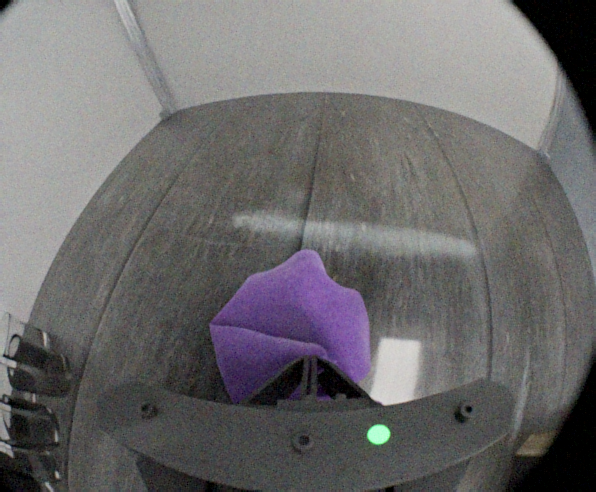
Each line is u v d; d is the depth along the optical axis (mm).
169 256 263
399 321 167
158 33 358
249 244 247
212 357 187
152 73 459
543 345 74
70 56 222
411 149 283
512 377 85
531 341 90
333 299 144
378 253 207
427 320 158
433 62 264
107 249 303
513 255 151
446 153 265
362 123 344
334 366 87
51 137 277
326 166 292
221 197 300
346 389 78
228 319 188
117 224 330
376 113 360
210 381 174
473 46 156
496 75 171
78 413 160
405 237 208
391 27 242
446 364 131
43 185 292
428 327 155
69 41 191
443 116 333
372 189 253
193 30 355
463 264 173
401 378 139
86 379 188
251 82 483
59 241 354
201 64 451
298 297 150
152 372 186
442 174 243
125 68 389
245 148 359
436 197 225
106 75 346
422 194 233
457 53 204
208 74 479
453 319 149
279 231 248
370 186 256
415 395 127
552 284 98
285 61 409
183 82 510
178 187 339
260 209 272
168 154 420
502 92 194
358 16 250
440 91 317
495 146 255
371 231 222
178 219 296
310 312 143
